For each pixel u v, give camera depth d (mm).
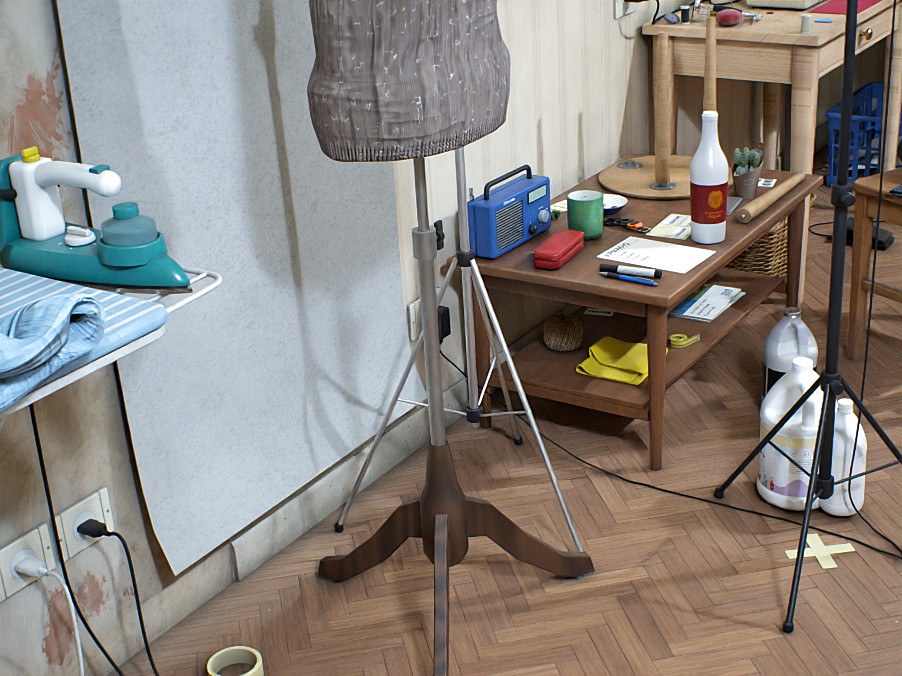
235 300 2400
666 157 3220
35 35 1968
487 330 2732
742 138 4369
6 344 1262
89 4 2009
